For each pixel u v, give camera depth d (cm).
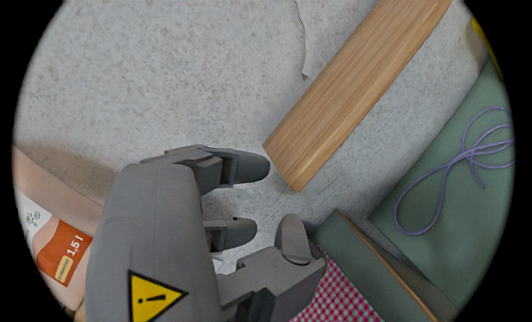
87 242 18.7
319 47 35.3
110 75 25.7
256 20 30.1
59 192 19.4
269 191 44.0
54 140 25.8
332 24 34.2
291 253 10.3
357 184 49.6
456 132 45.7
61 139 26.2
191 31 27.5
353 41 32.2
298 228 12.7
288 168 25.6
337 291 37.3
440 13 20.3
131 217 6.3
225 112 34.7
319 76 35.1
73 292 18.7
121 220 6.1
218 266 47.5
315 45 34.9
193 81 30.7
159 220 6.6
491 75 43.4
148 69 27.5
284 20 31.5
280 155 29.4
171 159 11.3
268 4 29.7
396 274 31.7
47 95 22.9
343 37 35.7
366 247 38.3
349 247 41.1
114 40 24.0
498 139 36.3
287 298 8.4
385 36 25.0
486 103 42.1
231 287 7.7
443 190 41.2
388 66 21.3
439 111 48.3
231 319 7.0
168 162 10.8
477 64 46.6
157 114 30.8
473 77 47.4
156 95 29.5
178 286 5.4
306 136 26.6
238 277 8.2
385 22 27.1
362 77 24.0
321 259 10.2
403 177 52.4
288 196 45.8
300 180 23.5
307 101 32.9
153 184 8.0
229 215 43.5
